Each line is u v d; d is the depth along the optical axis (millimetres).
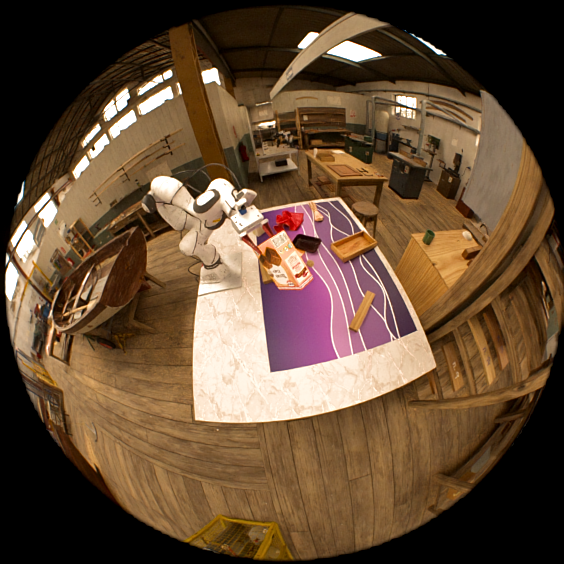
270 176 4054
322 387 678
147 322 1933
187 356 1620
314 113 4571
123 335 1665
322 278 1015
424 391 980
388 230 2347
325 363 741
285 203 3061
